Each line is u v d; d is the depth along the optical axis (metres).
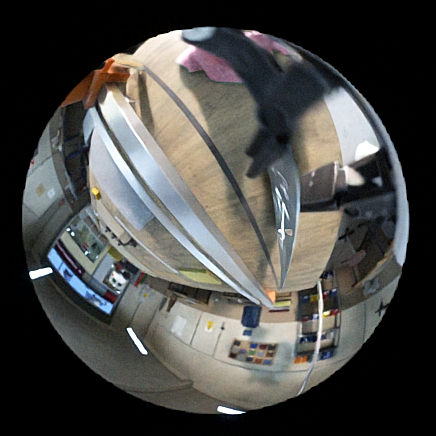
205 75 0.072
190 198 0.152
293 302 1.672
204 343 1.752
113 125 0.076
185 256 0.501
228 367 0.948
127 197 0.334
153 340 2.088
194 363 1.201
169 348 1.749
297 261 0.308
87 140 0.511
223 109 0.120
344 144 0.133
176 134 0.166
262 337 1.384
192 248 0.236
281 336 1.181
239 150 0.163
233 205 0.243
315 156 0.119
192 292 3.500
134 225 0.466
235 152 0.168
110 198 0.389
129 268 2.180
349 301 0.643
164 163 0.124
